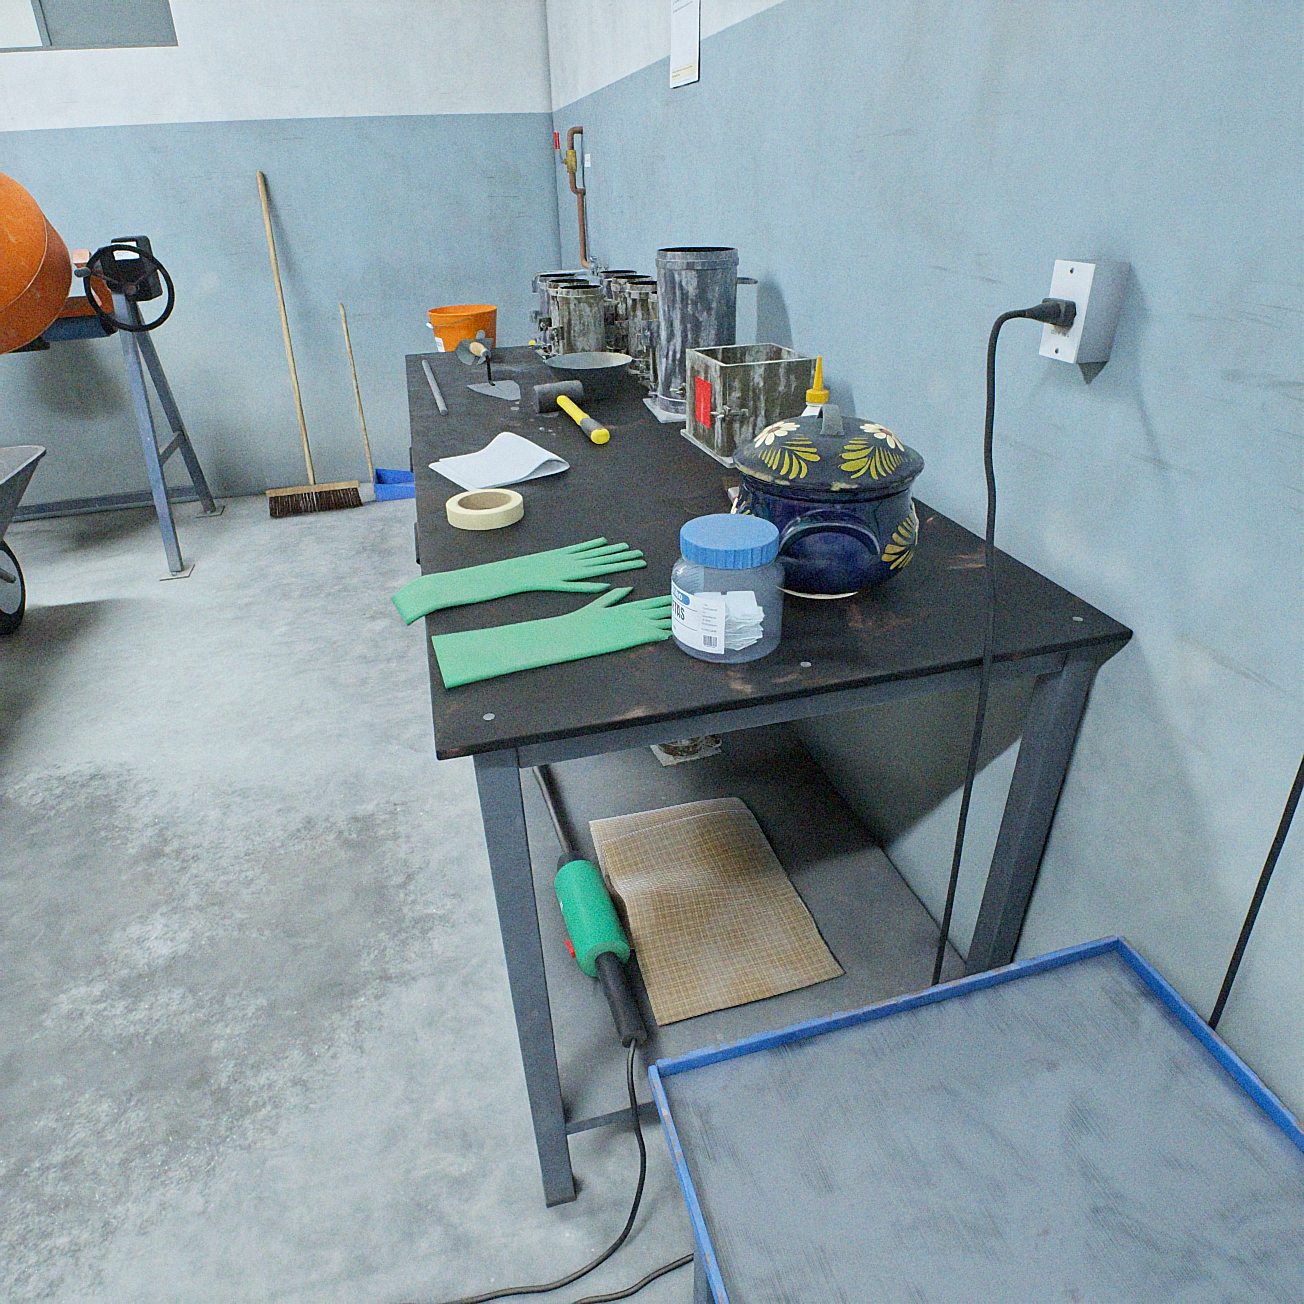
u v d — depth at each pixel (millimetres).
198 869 1714
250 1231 1102
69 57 2936
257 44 3071
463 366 2213
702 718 799
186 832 1815
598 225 2940
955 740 1237
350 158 3327
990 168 972
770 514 890
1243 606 742
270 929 1571
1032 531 1005
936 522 1149
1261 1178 645
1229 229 696
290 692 2316
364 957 1511
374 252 3510
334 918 1593
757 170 1599
